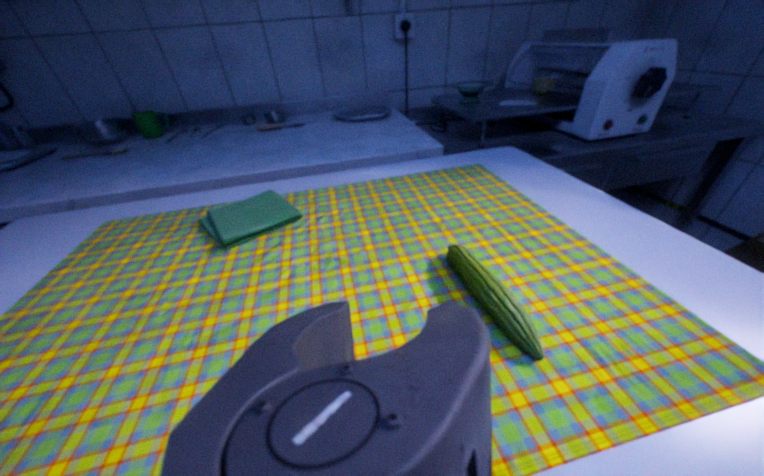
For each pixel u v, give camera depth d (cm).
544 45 118.2
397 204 58.9
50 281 45.7
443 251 45.5
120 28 105.1
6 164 89.6
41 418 28.3
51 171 87.7
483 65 140.1
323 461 5.6
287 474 5.2
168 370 31.6
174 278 44.3
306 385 7.9
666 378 27.6
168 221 59.2
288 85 126.8
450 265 42.7
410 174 70.8
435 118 145.6
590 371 28.6
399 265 43.4
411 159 84.0
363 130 102.8
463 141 113.5
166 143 105.5
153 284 43.5
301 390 7.7
